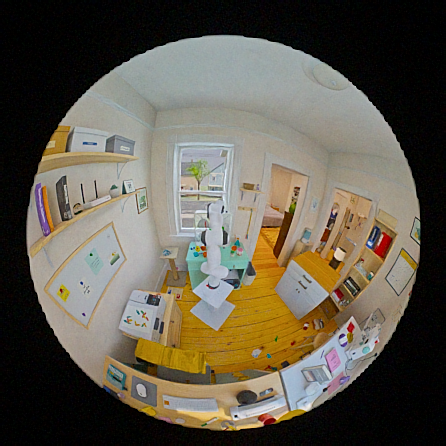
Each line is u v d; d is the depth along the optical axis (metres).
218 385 0.216
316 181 1.433
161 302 0.758
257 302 1.530
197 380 0.307
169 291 1.499
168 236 1.658
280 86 0.279
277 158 1.235
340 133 0.467
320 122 0.534
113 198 0.500
